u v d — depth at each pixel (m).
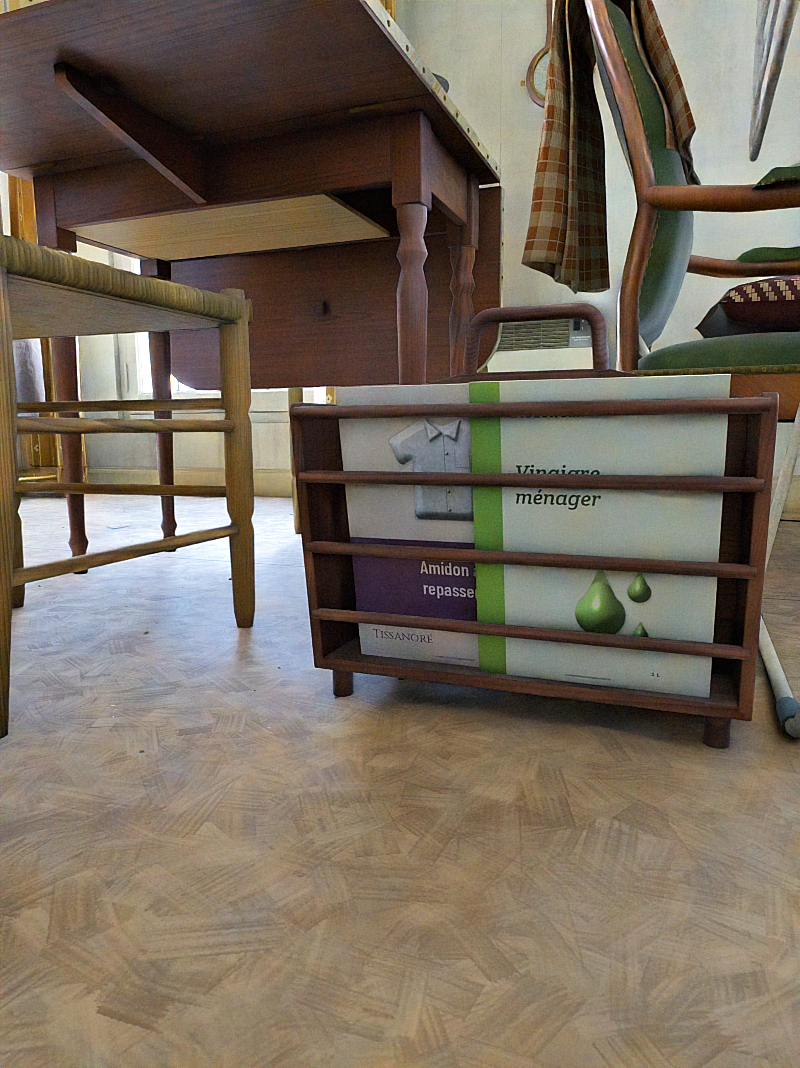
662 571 0.609
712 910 0.425
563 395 0.609
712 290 2.369
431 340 1.472
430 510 0.693
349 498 0.720
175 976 0.377
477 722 0.698
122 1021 0.348
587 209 1.606
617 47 1.250
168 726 0.694
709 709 0.630
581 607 0.659
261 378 1.623
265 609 1.143
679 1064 0.322
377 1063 0.324
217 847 0.493
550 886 0.448
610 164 2.426
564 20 1.410
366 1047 0.332
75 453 1.397
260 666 0.868
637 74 1.282
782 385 1.209
